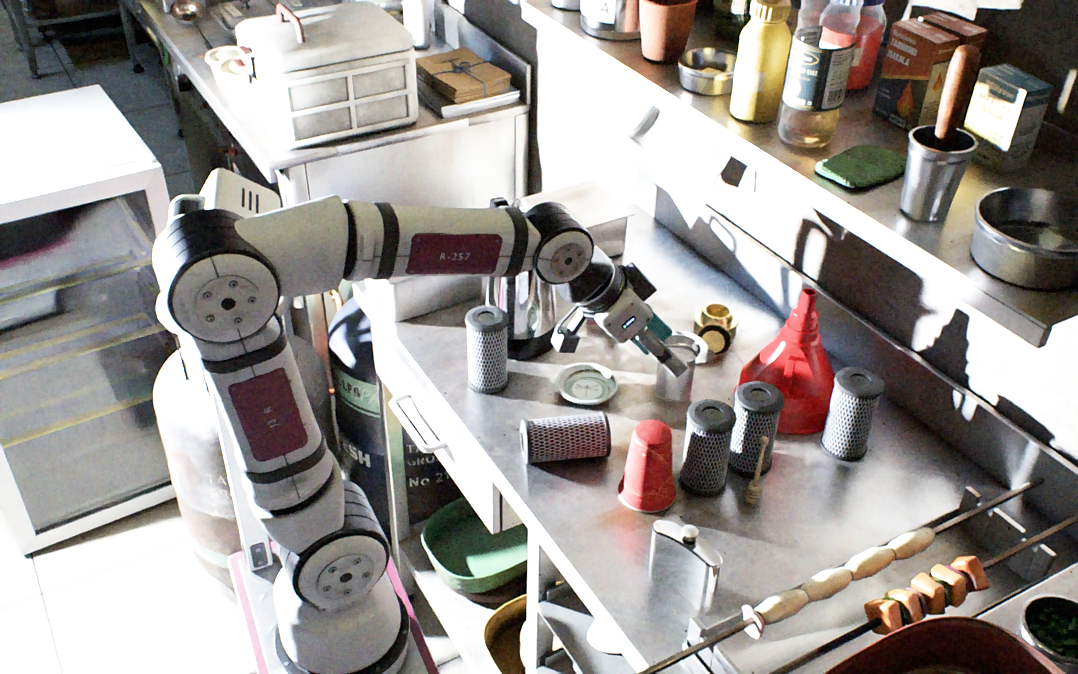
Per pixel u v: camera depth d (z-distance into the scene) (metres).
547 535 1.388
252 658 1.422
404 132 2.265
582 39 1.560
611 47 1.535
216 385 1.027
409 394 1.769
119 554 2.442
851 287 1.648
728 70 1.451
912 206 1.142
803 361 1.525
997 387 1.457
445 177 2.381
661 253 1.947
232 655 2.225
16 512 2.351
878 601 1.220
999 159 1.225
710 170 1.572
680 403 1.604
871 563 1.267
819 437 1.547
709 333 1.706
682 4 1.427
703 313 1.725
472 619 2.050
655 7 1.431
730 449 1.480
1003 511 1.435
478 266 1.067
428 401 1.695
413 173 2.333
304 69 2.102
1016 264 1.033
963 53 1.050
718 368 1.674
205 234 0.946
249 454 1.085
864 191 1.199
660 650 1.246
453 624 2.041
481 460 1.528
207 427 1.969
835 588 1.243
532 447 1.458
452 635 2.030
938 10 1.365
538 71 2.324
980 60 1.332
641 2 1.450
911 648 1.092
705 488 1.438
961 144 1.131
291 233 0.965
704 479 1.427
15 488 2.318
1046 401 1.393
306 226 0.970
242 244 0.945
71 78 4.544
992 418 1.457
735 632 1.197
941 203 1.130
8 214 2.006
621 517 1.414
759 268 1.805
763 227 1.793
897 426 1.569
